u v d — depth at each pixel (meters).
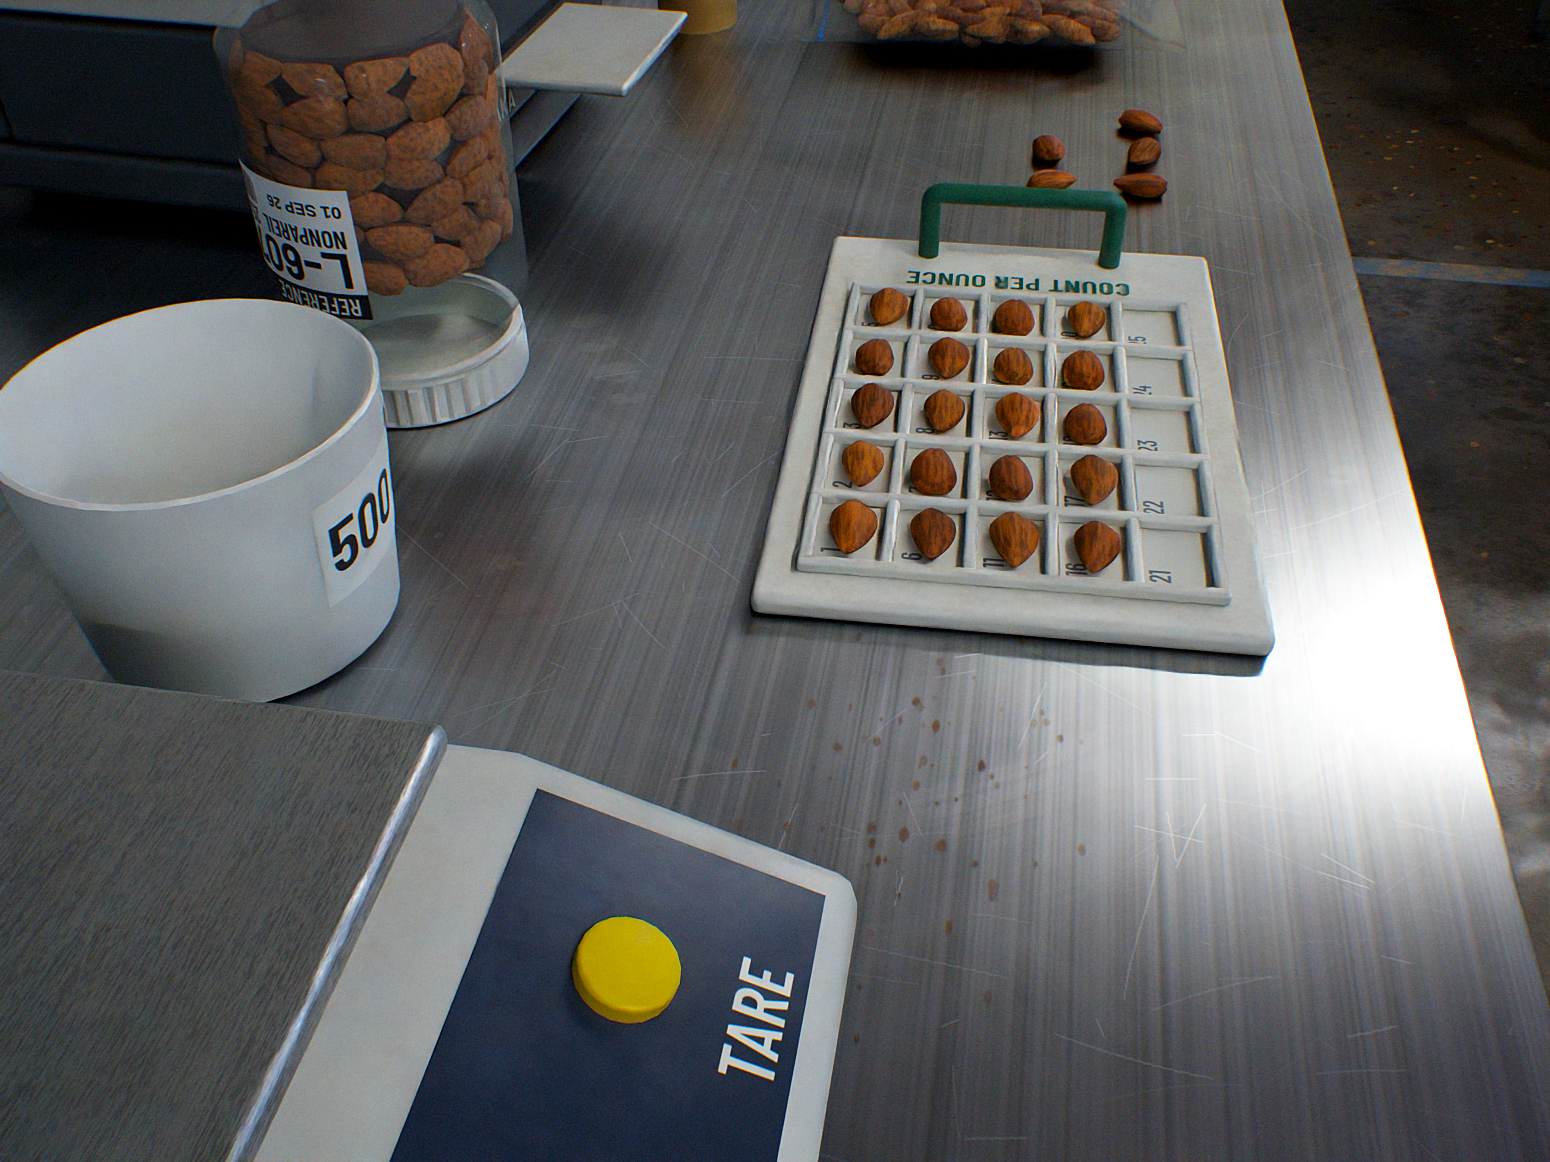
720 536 0.454
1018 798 0.371
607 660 0.411
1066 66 0.747
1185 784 0.374
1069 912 0.344
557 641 0.418
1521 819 1.538
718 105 0.712
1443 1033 0.318
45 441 0.398
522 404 0.512
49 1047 0.242
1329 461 0.481
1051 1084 0.310
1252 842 0.359
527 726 0.392
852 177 0.649
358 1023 0.263
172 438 0.433
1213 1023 0.321
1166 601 0.416
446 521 0.461
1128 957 0.334
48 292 0.577
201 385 0.429
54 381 0.399
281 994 0.249
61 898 0.265
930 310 0.534
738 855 0.315
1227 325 0.548
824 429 0.476
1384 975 0.330
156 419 0.428
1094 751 0.383
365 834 0.276
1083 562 0.424
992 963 0.333
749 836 0.362
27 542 0.455
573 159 0.666
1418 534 0.451
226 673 0.386
